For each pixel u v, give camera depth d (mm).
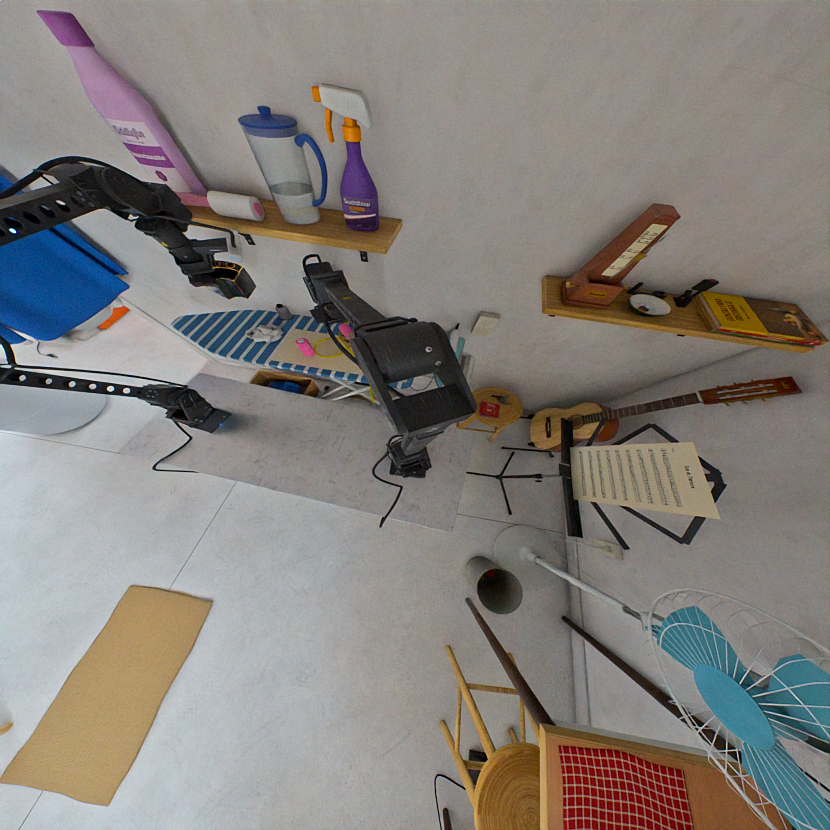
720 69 344
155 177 542
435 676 1069
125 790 877
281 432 720
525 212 554
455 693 1047
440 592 1220
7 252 704
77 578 1166
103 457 1453
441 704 1028
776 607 629
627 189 486
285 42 385
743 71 343
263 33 380
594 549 1194
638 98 379
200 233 759
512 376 1296
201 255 554
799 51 322
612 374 1119
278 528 1320
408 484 665
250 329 898
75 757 905
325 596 1186
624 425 1233
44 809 849
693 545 829
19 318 750
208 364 1837
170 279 1000
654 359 968
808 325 601
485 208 560
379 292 871
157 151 494
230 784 897
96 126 535
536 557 1226
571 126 419
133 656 1044
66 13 360
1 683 987
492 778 677
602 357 1012
